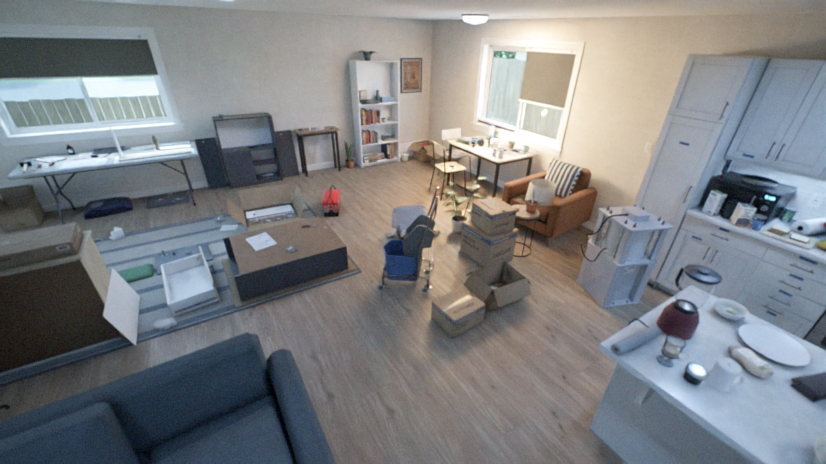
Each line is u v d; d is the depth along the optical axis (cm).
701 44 329.6
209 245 412.2
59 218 459.7
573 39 431.8
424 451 216.2
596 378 266.5
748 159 296.5
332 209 480.4
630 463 211.3
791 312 275.9
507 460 213.0
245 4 385.0
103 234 428.0
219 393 177.6
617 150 419.9
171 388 162.3
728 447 162.4
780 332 181.2
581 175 440.5
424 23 640.2
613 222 319.2
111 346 279.0
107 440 142.2
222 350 172.6
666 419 184.8
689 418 174.4
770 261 278.7
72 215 467.9
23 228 433.4
